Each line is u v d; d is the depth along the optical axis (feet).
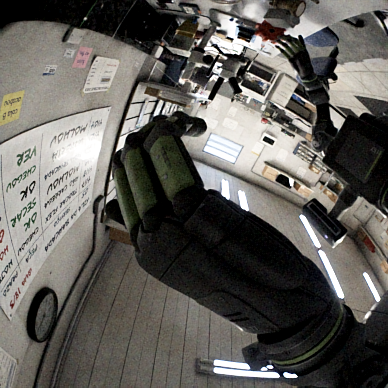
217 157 15.179
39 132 1.212
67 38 0.647
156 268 0.354
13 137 0.884
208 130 13.789
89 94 1.708
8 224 1.231
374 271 15.411
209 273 0.300
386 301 0.454
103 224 4.847
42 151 1.412
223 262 0.295
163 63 3.290
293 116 11.871
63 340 3.448
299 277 0.301
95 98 1.896
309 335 0.312
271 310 0.317
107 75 1.782
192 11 1.260
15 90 0.589
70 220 2.781
